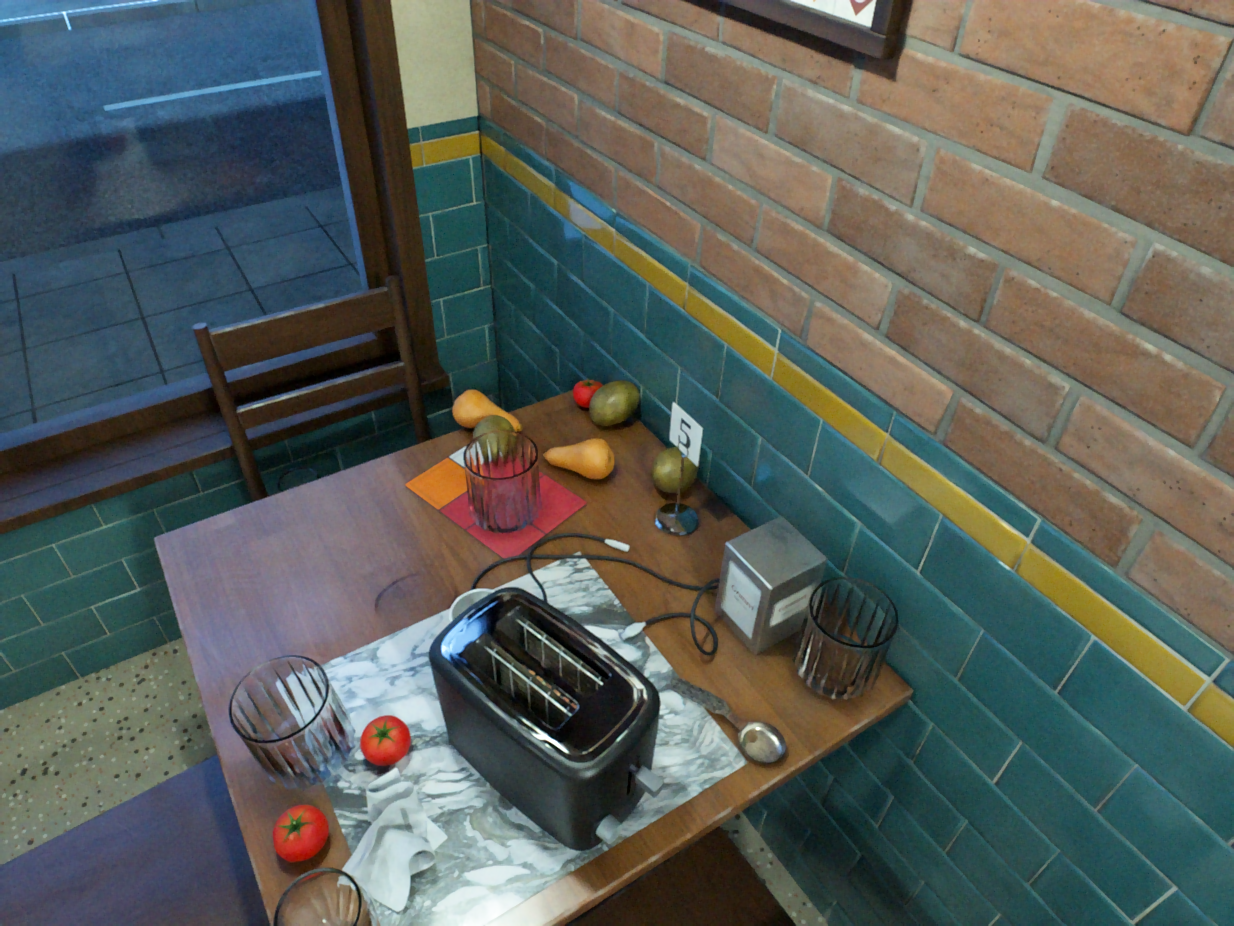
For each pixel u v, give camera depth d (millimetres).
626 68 1170
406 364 1726
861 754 1254
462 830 926
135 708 1854
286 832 875
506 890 879
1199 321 632
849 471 1055
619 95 1202
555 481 1362
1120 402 711
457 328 1918
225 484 1819
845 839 1385
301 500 1313
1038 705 912
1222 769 742
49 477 1616
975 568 925
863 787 1282
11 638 1745
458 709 892
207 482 1791
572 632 913
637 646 1122
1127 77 614
